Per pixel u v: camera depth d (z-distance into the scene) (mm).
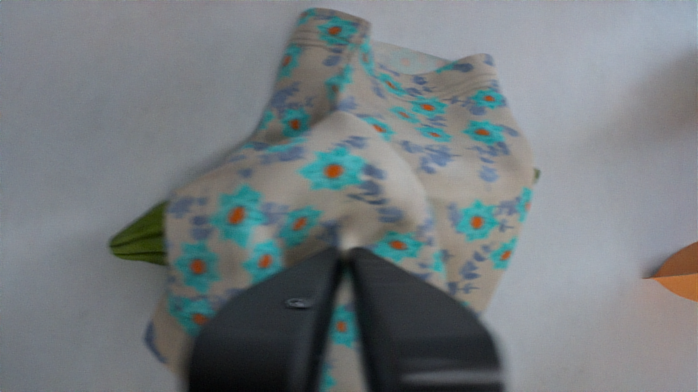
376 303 88
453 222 159
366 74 185
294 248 140
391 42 220
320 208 139
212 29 208
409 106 194
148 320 173
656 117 235
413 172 153
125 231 164
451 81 206
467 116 190
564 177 216
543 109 224
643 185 222
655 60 246
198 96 198
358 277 114
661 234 217
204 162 192
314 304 88
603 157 223
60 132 185
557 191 213
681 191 226
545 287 200
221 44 206
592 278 205
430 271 150
